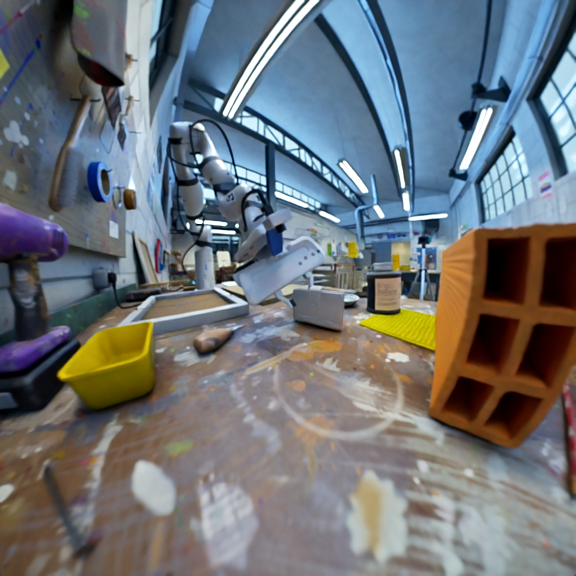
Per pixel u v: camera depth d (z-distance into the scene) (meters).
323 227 3.417
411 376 0.107
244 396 0.111
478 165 1.335
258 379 0.135
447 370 0.058
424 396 0.080
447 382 0.055
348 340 0.204
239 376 0.139
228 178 0.298
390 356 0.148
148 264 0.872
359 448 0.057
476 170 1.482
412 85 1.047
